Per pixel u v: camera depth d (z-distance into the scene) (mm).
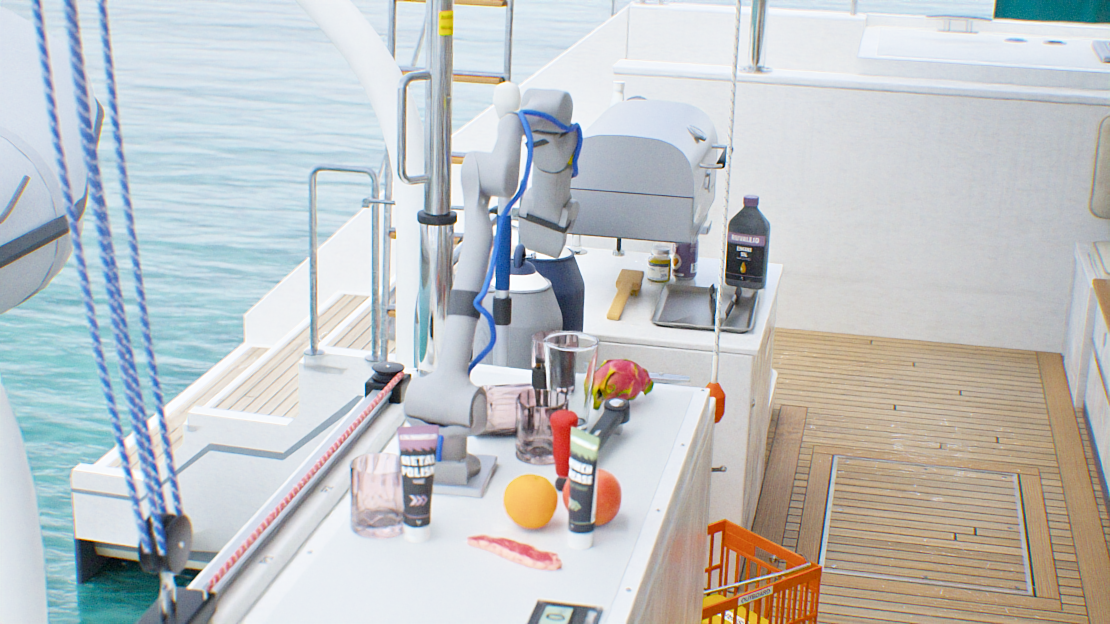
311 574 2251
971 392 5550
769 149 5966
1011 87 5818
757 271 4370
